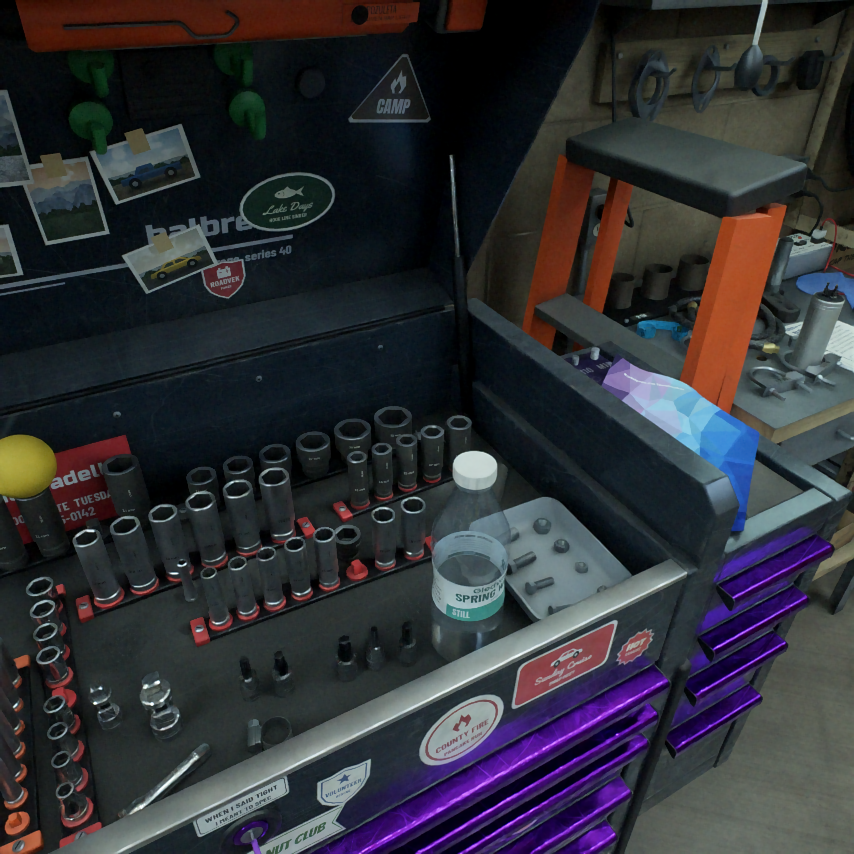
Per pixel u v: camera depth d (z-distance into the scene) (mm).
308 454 805
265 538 749
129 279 728
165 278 745
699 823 1447
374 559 725
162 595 692
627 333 1232
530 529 768
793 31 1461
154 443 777
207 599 631
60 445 725
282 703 595
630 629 635
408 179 800
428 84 717
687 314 1441
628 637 642
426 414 957
